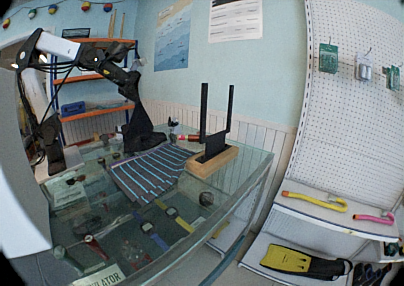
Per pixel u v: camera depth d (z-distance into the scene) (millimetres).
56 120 289
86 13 953
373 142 391
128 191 272
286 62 661
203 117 340
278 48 663
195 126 1227
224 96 977
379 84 310
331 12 356
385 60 238
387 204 293
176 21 1069
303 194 584
